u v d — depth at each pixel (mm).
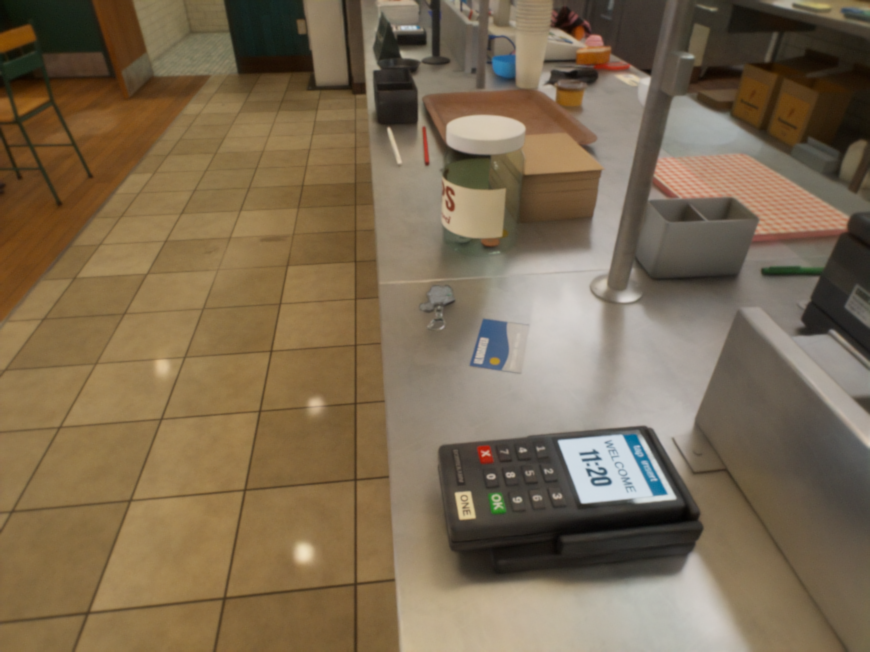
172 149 3754
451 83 1525
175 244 2694
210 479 1585
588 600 387
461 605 385
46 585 1338
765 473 427
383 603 1301
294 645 1228
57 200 3036
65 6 4984
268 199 3106
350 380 1915
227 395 1858
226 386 1893
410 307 672
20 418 1777
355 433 1722
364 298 2317
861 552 343
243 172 3424
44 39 5113
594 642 365
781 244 794
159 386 1894
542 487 407
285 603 1302
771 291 697
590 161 843
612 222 851
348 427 1742
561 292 697
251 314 2228
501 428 515
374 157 1075
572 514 390
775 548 418
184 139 3916
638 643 365
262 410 1802
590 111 1312
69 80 5270
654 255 707
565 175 817
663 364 587
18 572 1365
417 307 672
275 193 3171
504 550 400
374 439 1703
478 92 1374
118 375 1939
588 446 437
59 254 2619
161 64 5798
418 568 406
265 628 1257
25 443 1694
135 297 2328
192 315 2224
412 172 1014
